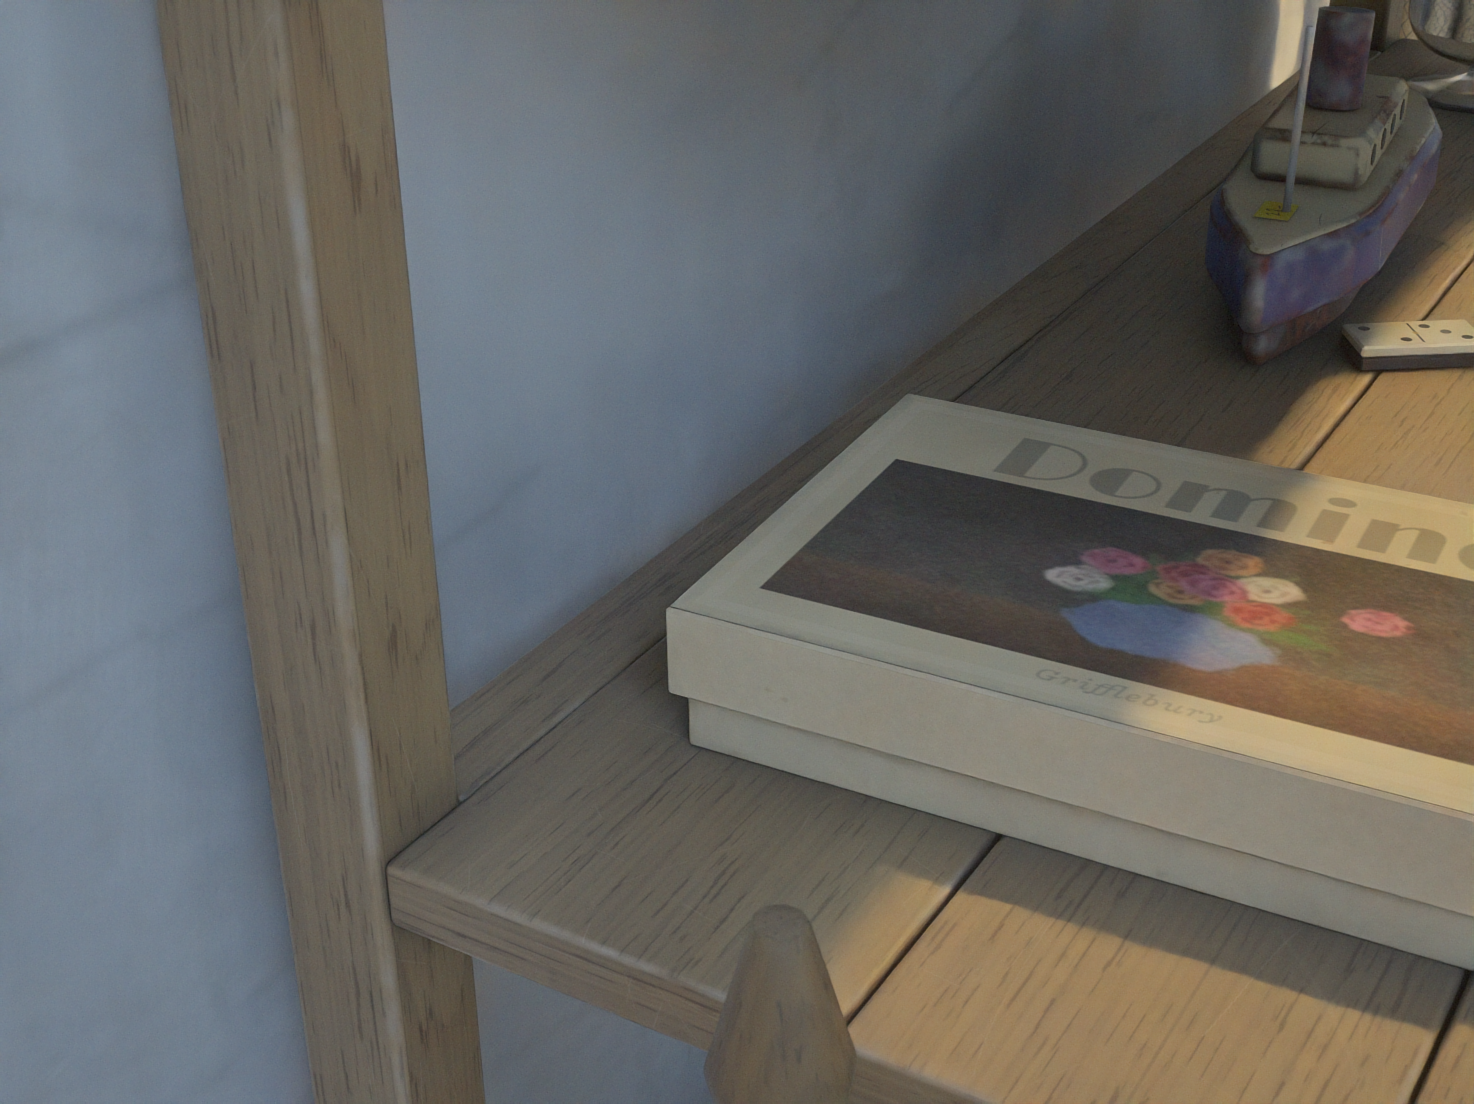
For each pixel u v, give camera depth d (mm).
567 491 624
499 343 576
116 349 453
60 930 481
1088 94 915
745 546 516
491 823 482
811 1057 276
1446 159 912
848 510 533
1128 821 456
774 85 674
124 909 498
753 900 455
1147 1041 414
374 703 452
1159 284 783
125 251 449
